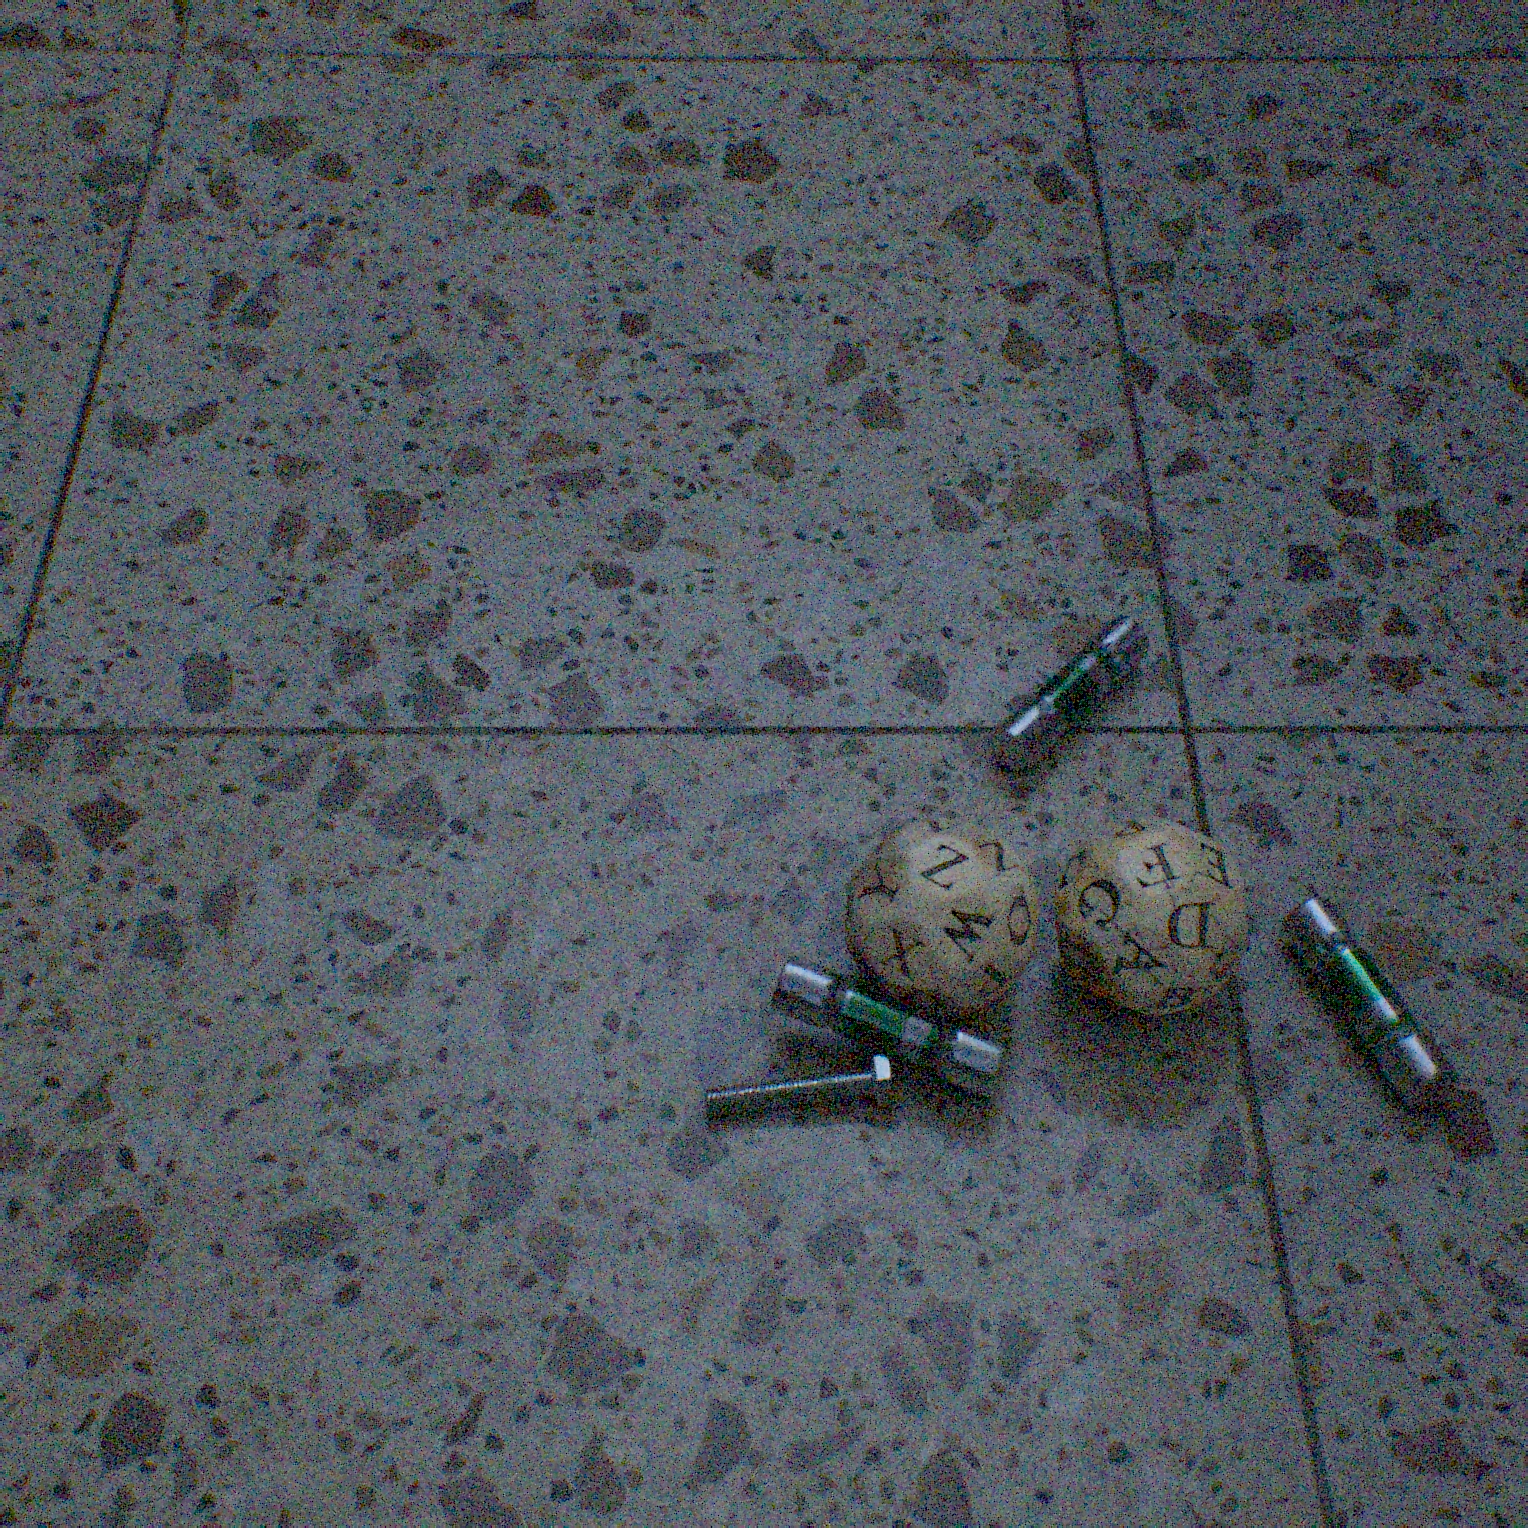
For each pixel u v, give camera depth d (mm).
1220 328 701
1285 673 608
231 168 744
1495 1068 529
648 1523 457
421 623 615
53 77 774
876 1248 497
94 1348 480
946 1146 513
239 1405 472
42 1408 472
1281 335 699
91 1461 464
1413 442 668
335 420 667
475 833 569
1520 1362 483
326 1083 522
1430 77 788
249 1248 495
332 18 801
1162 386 683
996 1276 493
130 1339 481
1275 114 773
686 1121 517
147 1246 495
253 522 639
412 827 570
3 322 692
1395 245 728
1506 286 715
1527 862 569
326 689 599
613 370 684
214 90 772
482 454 659
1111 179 749
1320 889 562
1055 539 640
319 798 576
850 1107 520
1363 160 757
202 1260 493
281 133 757
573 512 644
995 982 517
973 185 746
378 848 566
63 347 686
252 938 548
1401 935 553
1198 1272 495
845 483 654
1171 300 709
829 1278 492
